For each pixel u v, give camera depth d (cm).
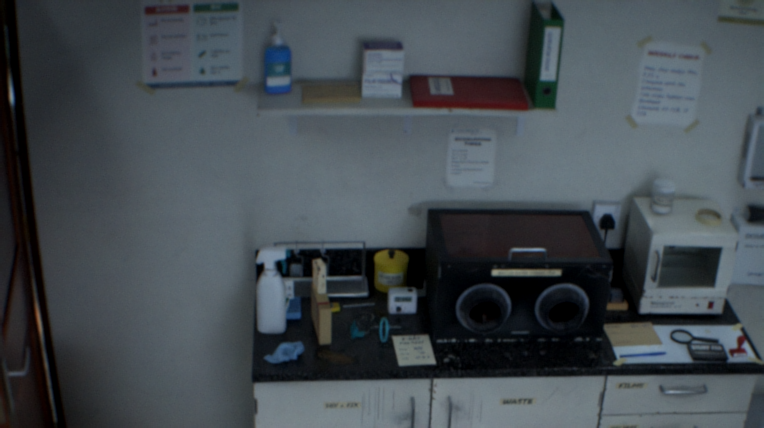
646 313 352.4
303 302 346.6
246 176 337.6
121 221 340.5
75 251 344.3
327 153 336.6
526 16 317.2
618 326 346.6
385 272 349.6
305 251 354.1
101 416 383.9
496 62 325.2
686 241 336.5
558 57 305.0
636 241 350.7
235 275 357.9
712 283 358.3
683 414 346.4
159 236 345.7
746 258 366.7
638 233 348.2
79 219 337.8
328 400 326.9
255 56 314.4
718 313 355.6
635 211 350.3
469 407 334.7
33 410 332.0
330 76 321.5
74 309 356.9
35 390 340.5
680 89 336.4
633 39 325.1
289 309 338.5
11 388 288.2
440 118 334.2
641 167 352.1
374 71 308.6
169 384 379.7
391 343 331.7
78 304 356.0
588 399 338.3
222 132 327.6
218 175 336.0
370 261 359.3
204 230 346.7
